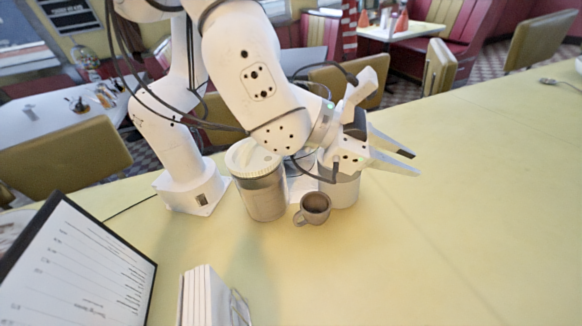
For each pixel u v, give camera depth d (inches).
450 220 16.45
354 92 10.36
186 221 19.78
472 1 92.88
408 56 114.78
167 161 17.49
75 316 9.88
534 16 142.30
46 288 9.14
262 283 14.79
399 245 15.52
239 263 16.08
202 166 19.67
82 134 36.61
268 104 9.22
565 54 121.39
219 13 8.99
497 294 12.59
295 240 16.90
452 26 102.35
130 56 99.80
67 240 10.65
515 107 26.50
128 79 87.14
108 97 62.26
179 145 17.09
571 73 31.02
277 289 14.37
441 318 12.10
